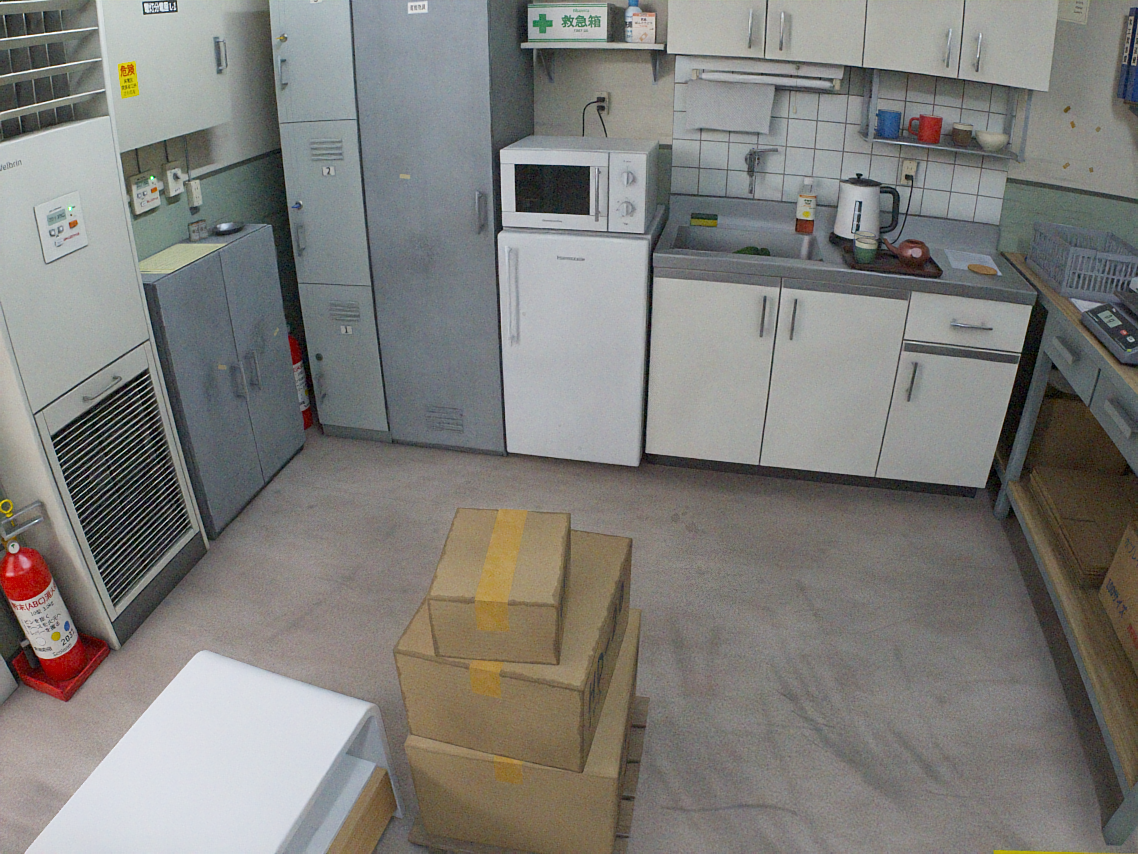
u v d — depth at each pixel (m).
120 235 1.792
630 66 2.554
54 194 1.543
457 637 1.179
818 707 1.789
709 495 2.618
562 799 1.303
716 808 1.547
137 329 1.910
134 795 1.104
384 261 2.556
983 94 2.312
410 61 2.215
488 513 1.336
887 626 2.030
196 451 2.220
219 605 2.102
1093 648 1.681
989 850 1.387
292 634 2.012
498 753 1.282
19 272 1.477
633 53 2.530
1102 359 1.708
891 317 2.288
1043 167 2.375
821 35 2.112
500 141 2.367
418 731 1.311
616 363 2.532
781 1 2.091
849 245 2.453
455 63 2.192
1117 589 1.744
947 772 1.583
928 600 2.115
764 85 2.433
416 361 2.714
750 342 2.432
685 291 2.401
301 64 2.282
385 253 2.542
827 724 1.740
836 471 2.577
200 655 1.411
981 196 2.476
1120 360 1.654
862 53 2.109
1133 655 1.608
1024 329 2.199
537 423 2.705
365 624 2.059
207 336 2.217
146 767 1.159
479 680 1.198
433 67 2.211
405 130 2.324
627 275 2.382
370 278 2.600
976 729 1.685
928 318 2.261
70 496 1.714
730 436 2.604
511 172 2.320
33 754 1.561
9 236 1.431
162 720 1.255
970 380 2.319
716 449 2.639
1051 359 2.057
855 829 1.475
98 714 1.702
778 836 1.475
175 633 1.988
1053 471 2.285
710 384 2.531
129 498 1.943
